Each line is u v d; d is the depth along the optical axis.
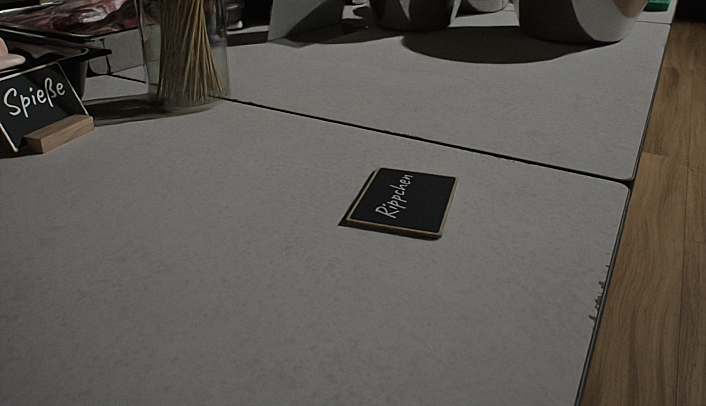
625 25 0.971
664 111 2.789
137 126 0.640
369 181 0.499
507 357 0.309
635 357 1.284
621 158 0.548
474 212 0.454
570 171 0.526
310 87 0.771
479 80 0.794
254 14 1.217
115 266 0.391
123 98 0.735
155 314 0.344
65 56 0.745
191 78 0.687
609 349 1.308
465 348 0.316
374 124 0.639
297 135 0.610
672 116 2.723
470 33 1.083
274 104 0.706
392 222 0.434
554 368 0.301
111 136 0.613
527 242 0.414
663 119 2.687
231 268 0.387
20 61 0.741
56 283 0.374
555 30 0.983
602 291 0.361
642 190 2.027
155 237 0.425
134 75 0.835
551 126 0.628
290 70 0.851
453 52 0.945
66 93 0.635
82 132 0.616
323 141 0.594
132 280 0.376
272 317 0.341
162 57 0.699
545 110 0.676
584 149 0.568
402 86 0.771
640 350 1.304
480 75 0.817
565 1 0.940
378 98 0.724
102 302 0.355
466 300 0.354
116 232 0.432
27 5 1.099
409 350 0.315
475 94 0.736
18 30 0.882
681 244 1.706
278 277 0.377
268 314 0.343
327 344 0.319
